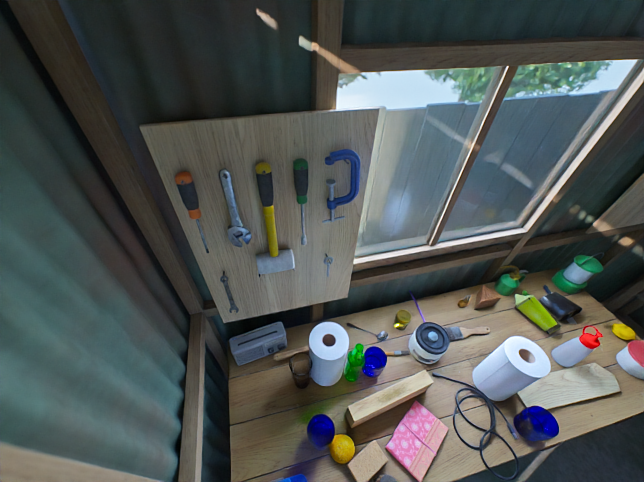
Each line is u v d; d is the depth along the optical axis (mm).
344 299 1202
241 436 862
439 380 992
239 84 534
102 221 503
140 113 536
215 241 708
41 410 317
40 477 254
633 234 1413
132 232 612
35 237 367
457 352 1067
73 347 384
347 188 695
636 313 2071
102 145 507
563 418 914
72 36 424
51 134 426
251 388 962
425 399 946
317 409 919
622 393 974
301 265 859
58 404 349
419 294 1337
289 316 1194
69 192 433
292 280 901
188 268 850
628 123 897
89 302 431
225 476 1076
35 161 383
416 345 1007
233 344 958
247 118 520
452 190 853
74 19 421
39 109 406
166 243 698
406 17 535
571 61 627
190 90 528
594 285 1921
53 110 423
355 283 1051
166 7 442
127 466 475
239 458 823
